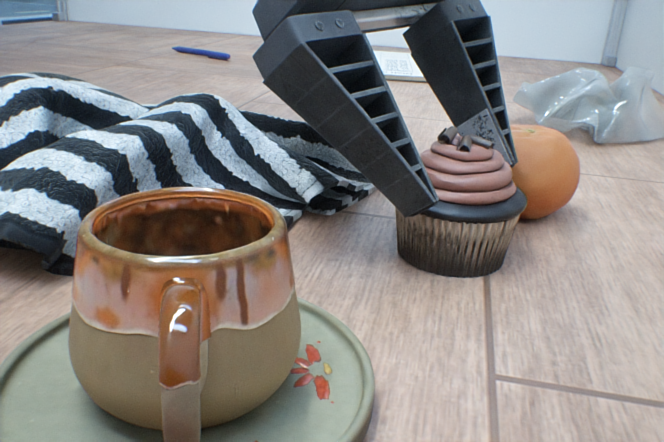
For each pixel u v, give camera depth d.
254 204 0.199
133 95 0.646
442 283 0.287
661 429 0.200
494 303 0.272
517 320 0.259
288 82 0.262
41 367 0.203
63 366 0.204
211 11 1.301
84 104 0.365
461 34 0.353
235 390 0.168
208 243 0.216
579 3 1.157
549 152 0.349
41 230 0.256
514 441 0.190
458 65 0.322
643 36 0.995
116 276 0.157
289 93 0.266
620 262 0.321
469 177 0.281
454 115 0.332
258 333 0.169
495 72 0.333
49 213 0.261
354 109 0.256
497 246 0.292
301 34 0.247
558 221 0.372
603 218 0.381
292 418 0.187
